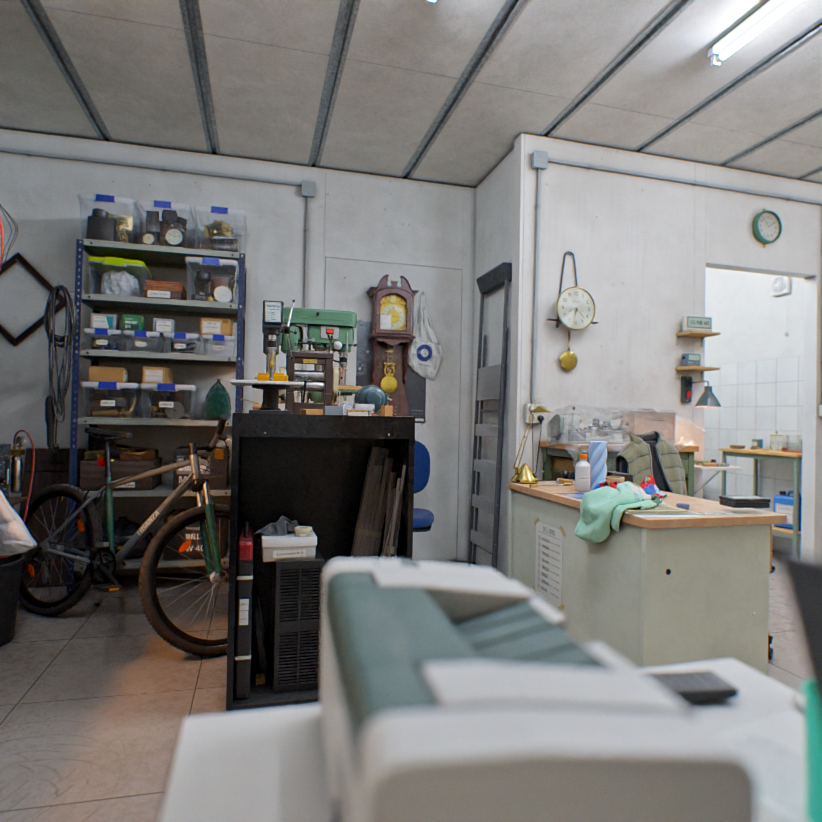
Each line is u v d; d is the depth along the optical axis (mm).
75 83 2957
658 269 3580
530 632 456
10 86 2958
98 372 3175
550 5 2310
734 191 3737
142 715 1921
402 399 3995
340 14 2387
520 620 481
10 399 3396
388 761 242
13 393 3400
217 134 3447
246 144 3575
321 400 2831
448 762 243
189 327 3659
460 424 4124
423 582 510
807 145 3408
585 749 258
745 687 645
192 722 550
